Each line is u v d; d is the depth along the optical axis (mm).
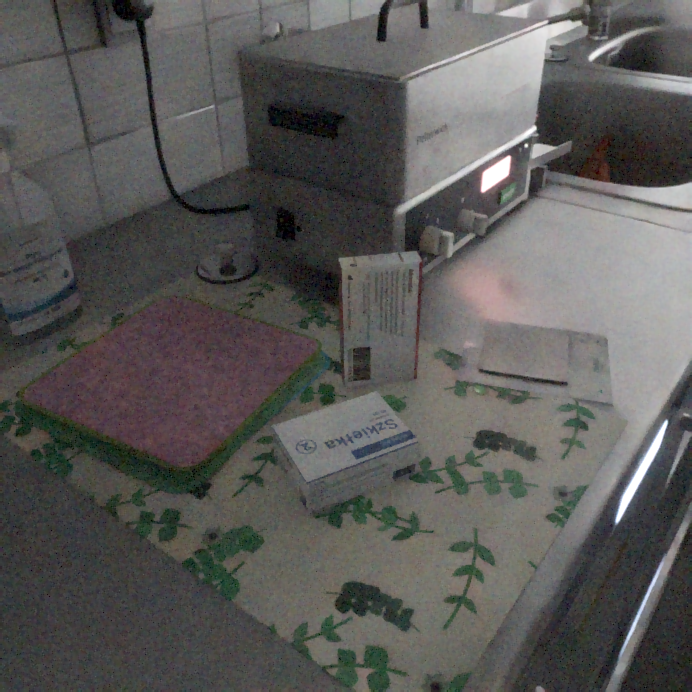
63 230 799
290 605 407
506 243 792
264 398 557
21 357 623
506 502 469
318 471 451
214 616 405
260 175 705
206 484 487
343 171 635
